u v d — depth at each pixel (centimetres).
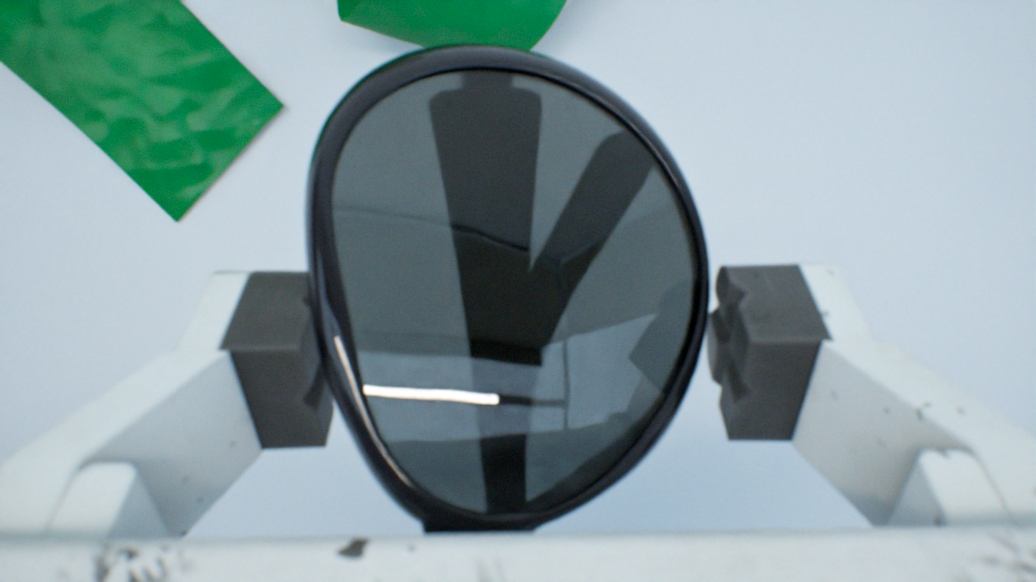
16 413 26.6
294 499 25.9
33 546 6.3
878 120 25.7
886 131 25.7
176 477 9.0
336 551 6.2
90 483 7.6
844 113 25.8
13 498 7.5
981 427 8.0
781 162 25.8
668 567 6.0
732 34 26.2
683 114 26.1
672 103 26.1
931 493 7.4
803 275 10.2
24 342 26.8
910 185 25.5
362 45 26.8
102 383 26.5
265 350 9.2
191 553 6.2
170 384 8.7
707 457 25.3
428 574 6.0
